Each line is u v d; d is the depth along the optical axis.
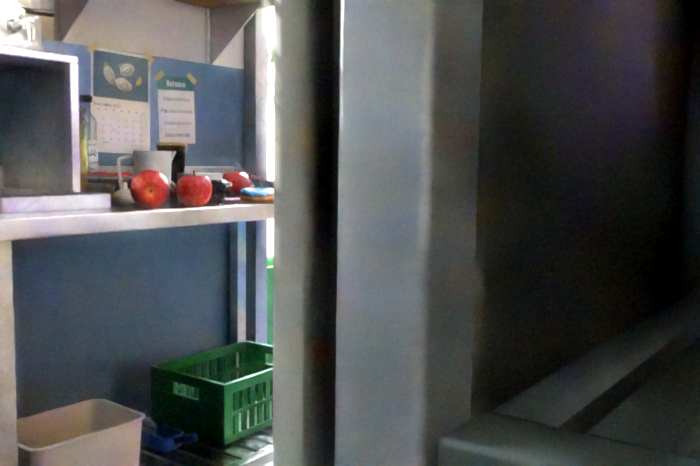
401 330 0.196
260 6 2.394
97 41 2.118
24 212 1.442
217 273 2.559
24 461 1.607
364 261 0.202
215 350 2.349
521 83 0.320
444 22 0.190
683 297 0.404
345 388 0.209
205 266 2.511
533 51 0.328
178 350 2.440
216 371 2.586
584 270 0.402
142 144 2.268
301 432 0.218
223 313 2.595
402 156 0.192
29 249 1.994
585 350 0.413
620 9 0.422
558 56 0.351
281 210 0.217
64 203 1.509
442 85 0.191
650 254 0.510
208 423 2.025
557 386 0.240
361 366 0.205
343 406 0.210
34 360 2.028
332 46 0.213
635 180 0.469
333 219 0.219
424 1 0.186
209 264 2.526
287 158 0.214
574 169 0.379
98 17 2.116
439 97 0.190
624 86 0.437
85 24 2.084
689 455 0.549
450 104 0.195
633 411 0.217
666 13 0.501
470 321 0.213
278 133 0.216
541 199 0.346
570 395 0.231
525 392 0.234
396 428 0.199
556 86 0.352
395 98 0.192
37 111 1.754
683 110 0.559
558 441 0.192
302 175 0.211
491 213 0.304
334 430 0.226
